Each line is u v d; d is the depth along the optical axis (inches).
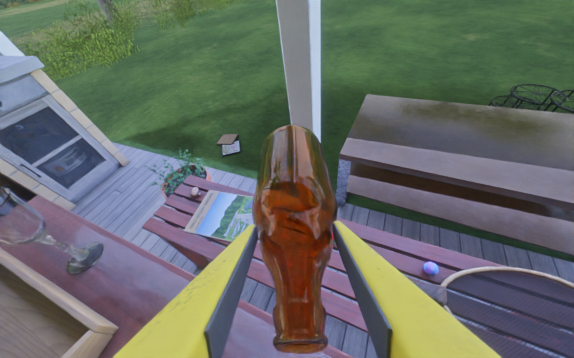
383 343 2.35
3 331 14.80
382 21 148.93
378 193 45.51
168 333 2.26
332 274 25.35
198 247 30.12
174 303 2.72
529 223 37.14
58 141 57.86
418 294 2.62
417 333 2.09
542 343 19.10
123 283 16.34
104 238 19.44
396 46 115.24
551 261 38.30
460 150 36.15
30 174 54.08
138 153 79.03
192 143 78.92
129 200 63.07
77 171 63.10
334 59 114.59
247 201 34.30
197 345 2.18
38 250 19.52
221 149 74.07
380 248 26.65
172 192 51.13
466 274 23.05
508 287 23.63
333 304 23.27
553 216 37.40
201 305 2.65
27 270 17.00
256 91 101.07
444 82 84.08
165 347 2.10
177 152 76.36
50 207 23.21
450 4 154.63
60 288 16.58
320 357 11.92
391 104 48.15
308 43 24.13
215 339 2.50
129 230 55.61
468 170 33.16
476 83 80.56
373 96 51.46
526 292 21.38
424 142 38.59
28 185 54.24
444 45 107.76
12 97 48.41
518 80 78.18
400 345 2.06
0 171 49.59
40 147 58.98
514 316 20.28
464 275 23.19
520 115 40.01
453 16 135.93
